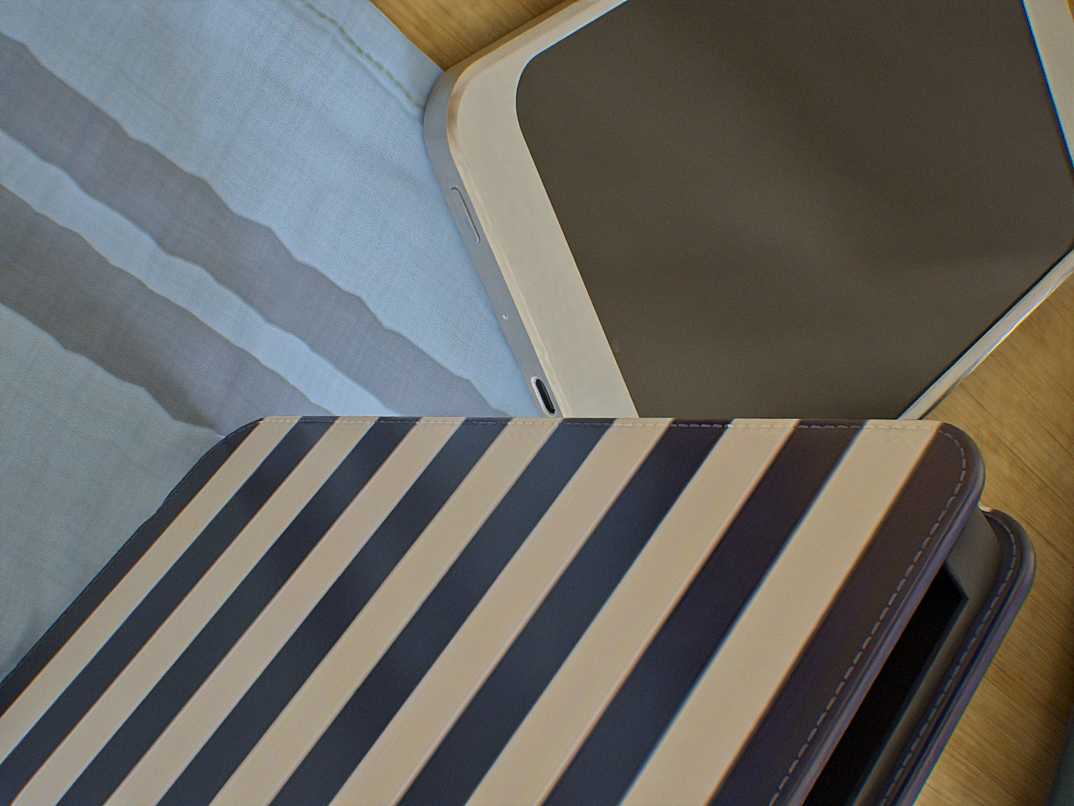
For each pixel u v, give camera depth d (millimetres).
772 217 427
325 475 299
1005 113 493
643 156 398
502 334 381
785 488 228
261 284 340
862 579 207
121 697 279
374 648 251
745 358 420
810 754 190
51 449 312
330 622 263
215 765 250
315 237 349
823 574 212
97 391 318
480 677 232
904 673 212
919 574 203
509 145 369
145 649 287
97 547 318
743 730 199
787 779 189
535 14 389
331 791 231
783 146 430
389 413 361
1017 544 221
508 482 266
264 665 263
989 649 211
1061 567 524
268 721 251
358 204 356
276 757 243
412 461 287
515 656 232
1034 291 499
